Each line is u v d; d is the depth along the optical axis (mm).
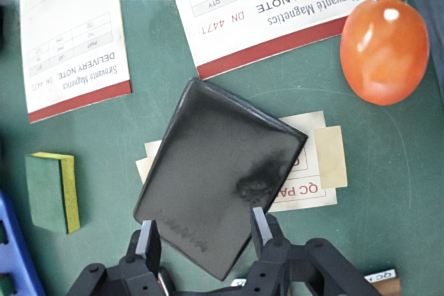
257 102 256
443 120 211
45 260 369
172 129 274
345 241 247
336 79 234
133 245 178
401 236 232
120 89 292
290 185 256
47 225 322
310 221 255
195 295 131
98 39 294
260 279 128
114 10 285
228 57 256
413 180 224
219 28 256
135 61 286
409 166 224
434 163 217
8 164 369
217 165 260
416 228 227
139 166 298
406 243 231
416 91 215
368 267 243
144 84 286
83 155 320
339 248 249
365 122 232
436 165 217
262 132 245
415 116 218
